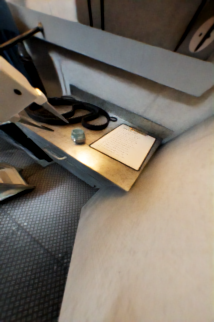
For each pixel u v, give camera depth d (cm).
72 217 77.6
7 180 69.2
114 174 24.5
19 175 78.1
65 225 73.3
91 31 26.0
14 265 56.2
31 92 9.1
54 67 46.1
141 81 31.6
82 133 25.0
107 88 39.8
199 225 8.5
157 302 6.7
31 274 55.5
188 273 6.7
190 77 22.8
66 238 68.7
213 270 6.1
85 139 29.4
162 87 29.8
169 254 8.5
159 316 6.2
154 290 7.3
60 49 37.8
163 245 9.4
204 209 9.3
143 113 39.8
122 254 12.2
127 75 32.4
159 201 15.1
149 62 24.6
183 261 7.4
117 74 33.8
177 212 11.2
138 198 20.9
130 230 14.7
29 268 56.7
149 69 25.6
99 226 24.3
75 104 40.2
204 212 9.1
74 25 27.0
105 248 15.6
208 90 25.1
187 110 30.9
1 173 69.8
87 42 28.4
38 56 46.2
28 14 31.1
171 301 6.3
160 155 34.4
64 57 39.5
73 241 68.5
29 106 31.7
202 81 22.2
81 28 26.6
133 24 23.4
